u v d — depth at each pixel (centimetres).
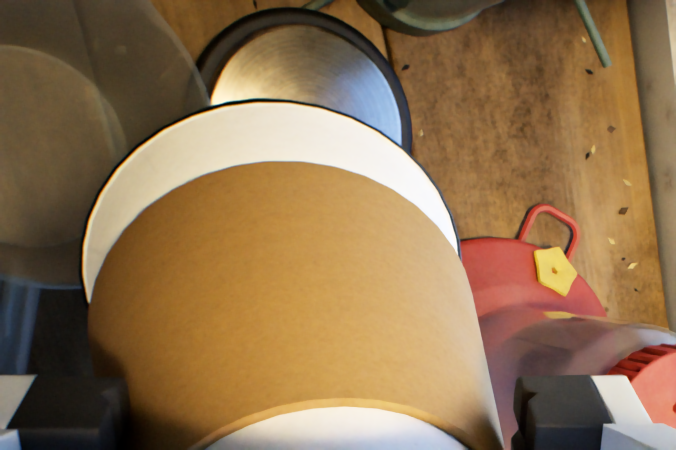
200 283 14.6
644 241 58.3
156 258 15.4
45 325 45.5
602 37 55.0
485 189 53.5
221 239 15.1
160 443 13.0
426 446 12.9
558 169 55.1
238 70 43.4
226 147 17.1
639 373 38.3
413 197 18.2
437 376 13.9
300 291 14.2
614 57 55.5
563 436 13.2
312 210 15.7
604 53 42.3
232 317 13.8
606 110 55.8
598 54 42.4
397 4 45.4
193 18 46.1
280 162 16.5
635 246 58.0
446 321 15.4
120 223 17.2
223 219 15.5
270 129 17.5
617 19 55.2
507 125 53.4
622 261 57.8
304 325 13.6
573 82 54.7
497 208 53.9
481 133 52.9
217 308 14.1
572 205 55.9
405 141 47.5
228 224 15.3
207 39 46.4
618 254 57.6
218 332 13.7
